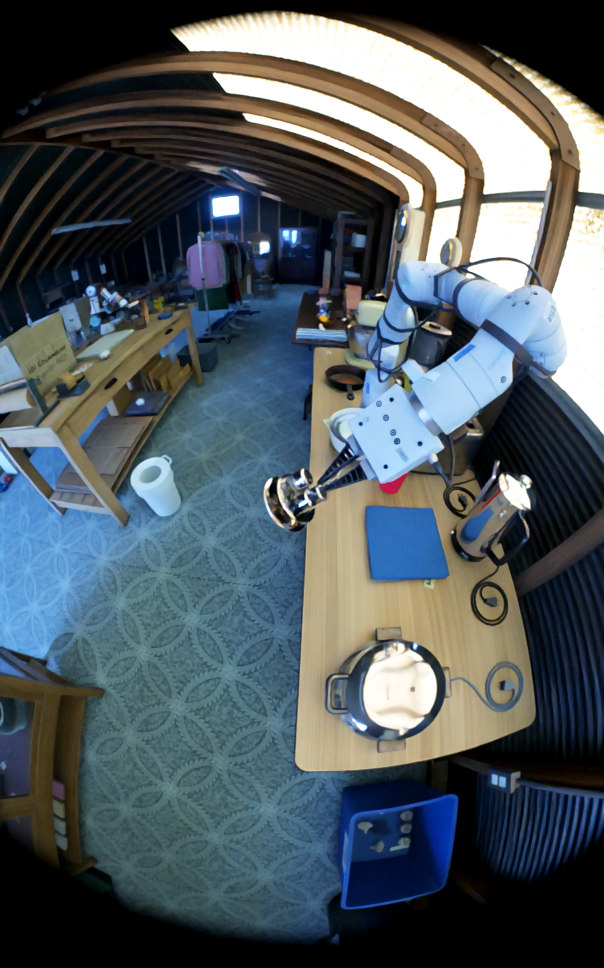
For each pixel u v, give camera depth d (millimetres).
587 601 387
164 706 865
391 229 1882
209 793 602
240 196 4841
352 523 728
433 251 1194
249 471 1829
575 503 490
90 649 970
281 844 437
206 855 337
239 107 518
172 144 1282
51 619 1016
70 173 1088
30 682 454
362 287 2738
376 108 351
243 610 1227
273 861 357
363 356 1332
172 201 4096
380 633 506
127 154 1354
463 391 247
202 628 1148
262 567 1386
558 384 538
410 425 300
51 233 2029
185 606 1212
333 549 676
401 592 599
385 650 439
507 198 466
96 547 1370
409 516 717
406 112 341
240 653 1085
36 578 1154
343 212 2442
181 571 1337
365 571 637
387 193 1591
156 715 827
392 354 798
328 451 911
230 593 1281
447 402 257
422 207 1020
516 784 255
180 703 889
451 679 428
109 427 1750
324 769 334
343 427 907
